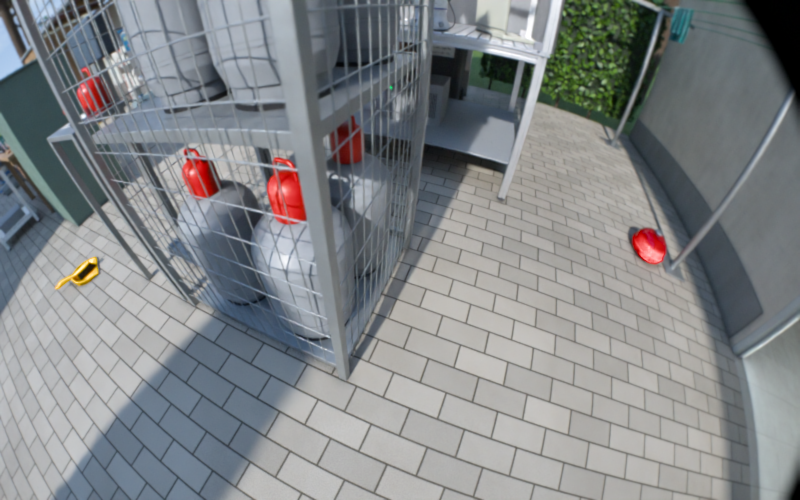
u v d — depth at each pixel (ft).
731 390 2.025
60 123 4.583
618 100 6.484
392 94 5.291
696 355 2.566
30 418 3.000
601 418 2.505
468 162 5.863
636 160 6.209
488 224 4.594
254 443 2.878
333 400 3.119
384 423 2.913
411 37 3.515
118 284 4.542
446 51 6.065
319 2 1.002
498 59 8.141
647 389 2.537
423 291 3.888
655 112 5.440
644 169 5.878
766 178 1.638
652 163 5.794
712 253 3.239
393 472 2.594
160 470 2.685
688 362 2.552
